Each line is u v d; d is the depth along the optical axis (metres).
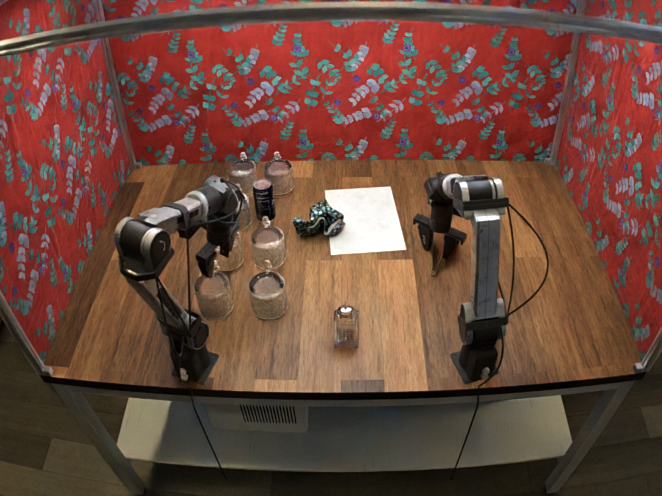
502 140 1.812
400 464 1.575
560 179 1.780
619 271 1.354
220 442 1.639
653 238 1.167
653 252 1.167
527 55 1.605
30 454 1.782
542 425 1.646
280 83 1.690
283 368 1.235
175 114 1.758
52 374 1.202
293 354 1.266
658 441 1.771
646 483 1.643
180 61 1.634
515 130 1.784
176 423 1.688
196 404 1.748
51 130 1.288
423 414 1.710
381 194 1.725
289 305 1.383
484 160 1.866
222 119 1.773
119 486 1.721
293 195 1.730
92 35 0.664
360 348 1.276
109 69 1.625
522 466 1.770
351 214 1.652
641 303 1.222
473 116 1.756
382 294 1.405
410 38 1.587
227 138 1.821
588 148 1.548
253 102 1.734
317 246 1.548
